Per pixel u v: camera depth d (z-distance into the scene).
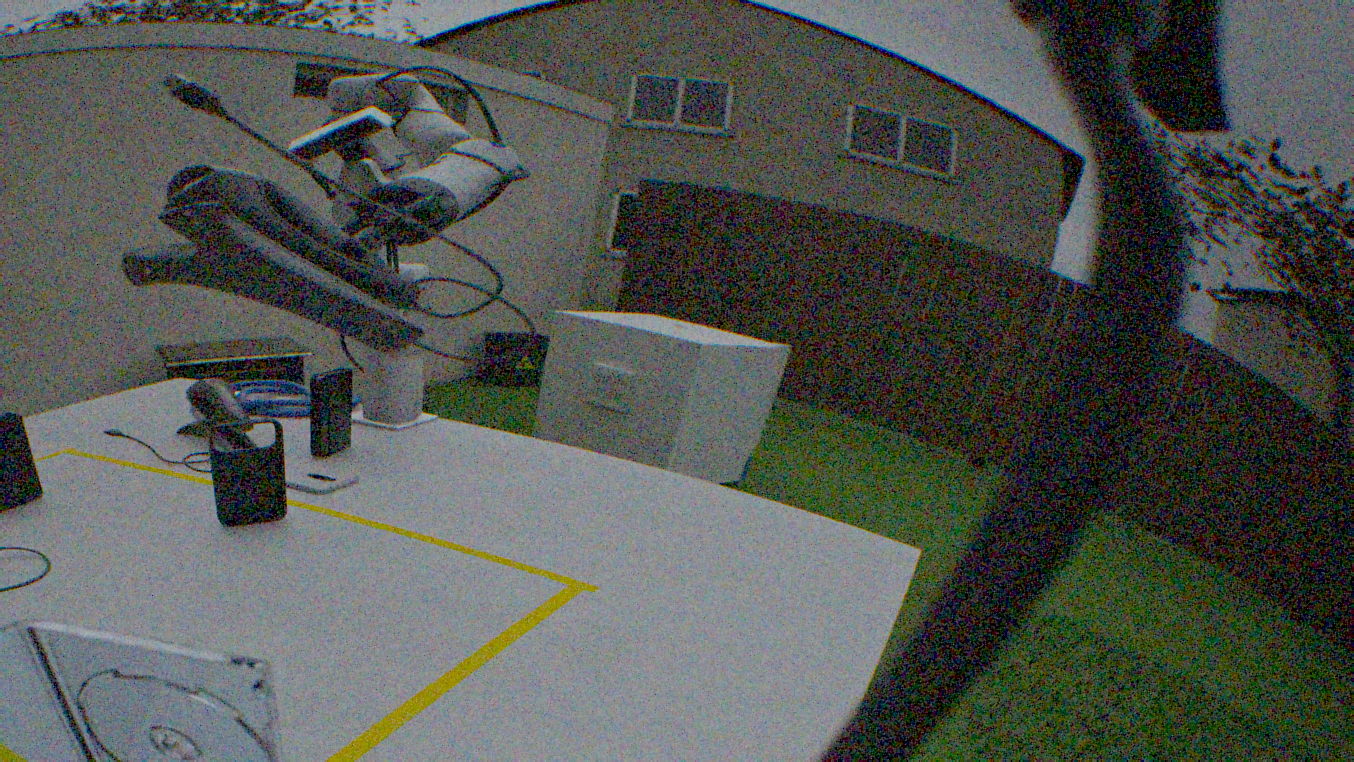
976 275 2.952
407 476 0.990
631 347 2.398
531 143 2.915
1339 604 2.663
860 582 0.847
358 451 1.064
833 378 4.073
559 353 2.653
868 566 0.887
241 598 0.722
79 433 1.133
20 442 0.827
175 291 2.360
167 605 0.708
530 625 0.710
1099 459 0.084
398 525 0.864
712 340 2.286
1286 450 2.328
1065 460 0.088
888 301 3.442
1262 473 2.600
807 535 0.942
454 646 0.676
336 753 0.563
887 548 0.942
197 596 0.723
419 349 1.066
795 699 0.650
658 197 3.600
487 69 2.178
